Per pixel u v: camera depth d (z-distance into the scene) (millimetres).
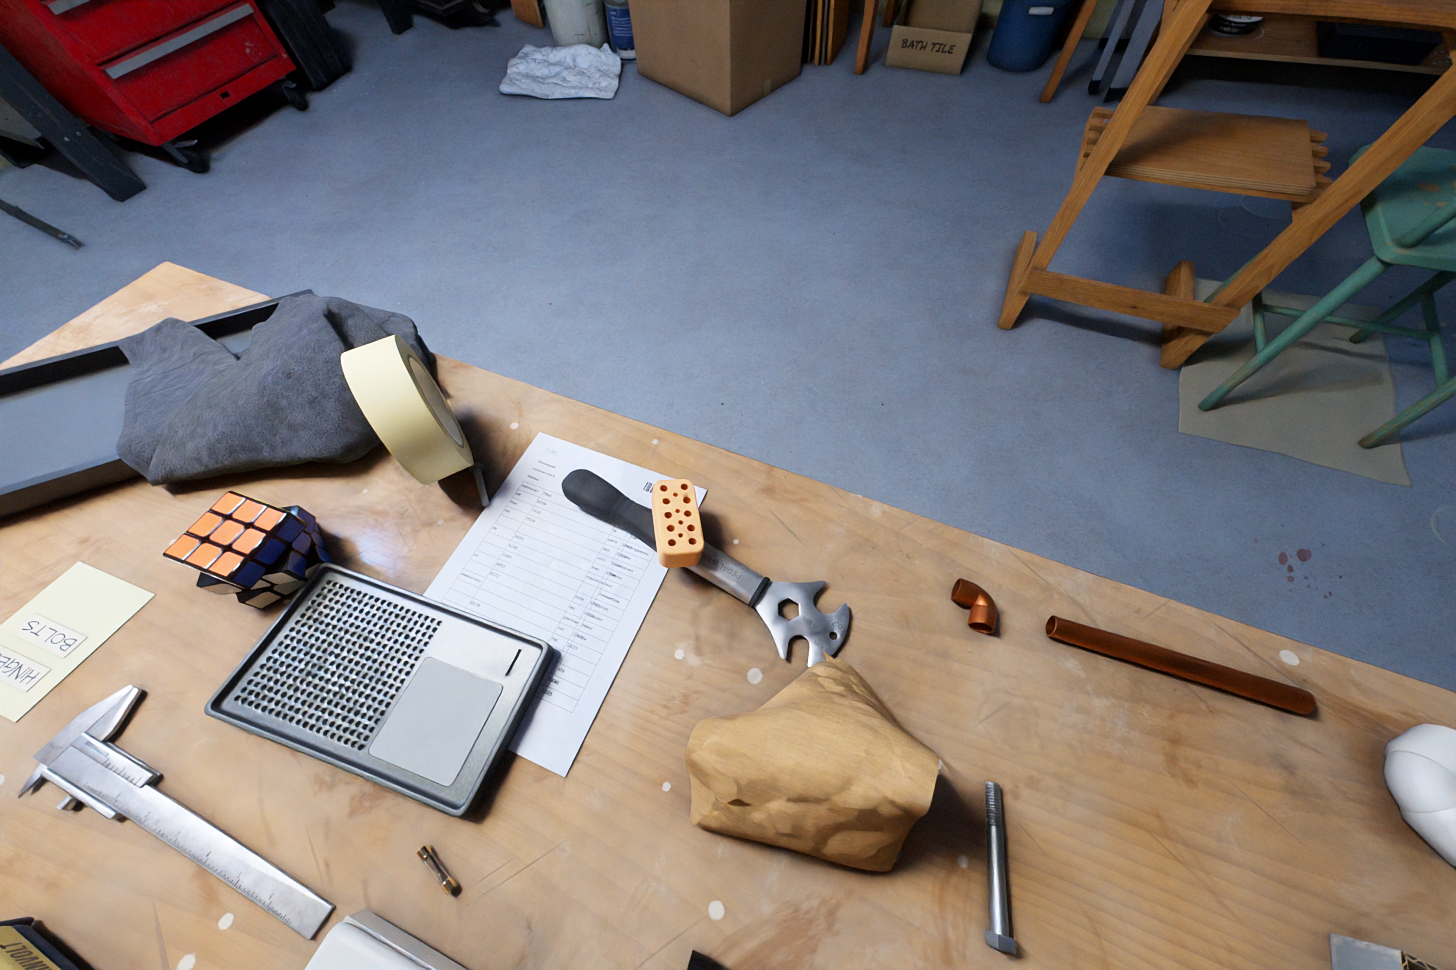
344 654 379
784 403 1520
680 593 409
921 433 1461
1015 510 1340
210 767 358
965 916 311
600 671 380
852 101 2335
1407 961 279
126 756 359
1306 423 1451
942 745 354
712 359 1608
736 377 1571
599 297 1752
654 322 1690
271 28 2243
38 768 357
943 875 320
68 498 460
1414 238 1085
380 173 2119
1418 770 324
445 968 291
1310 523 1310
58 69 1852
